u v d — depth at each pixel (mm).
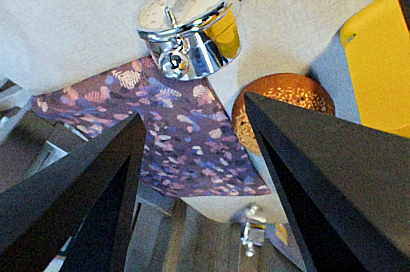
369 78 148
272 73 235
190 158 379
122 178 86
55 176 63
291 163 60
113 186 85
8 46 266
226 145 328
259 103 82
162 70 138
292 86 202
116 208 80
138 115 100
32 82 305
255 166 377
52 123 409
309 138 55
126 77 255
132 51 242
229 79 249
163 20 157
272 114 71
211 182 433
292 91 200
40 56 269
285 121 66
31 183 62
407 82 131
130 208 86
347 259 63
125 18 215
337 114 263
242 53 223
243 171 371
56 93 296
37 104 308
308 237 66
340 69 220
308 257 66
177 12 142
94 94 277
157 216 784
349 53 169
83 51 252
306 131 58
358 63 160
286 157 63
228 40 151
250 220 466
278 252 786
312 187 50
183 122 309
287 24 196
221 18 140
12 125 369
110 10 211
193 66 155
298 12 187
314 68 223
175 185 470
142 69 244
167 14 138
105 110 306
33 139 379
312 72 227
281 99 200
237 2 150
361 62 158
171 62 134
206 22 135
